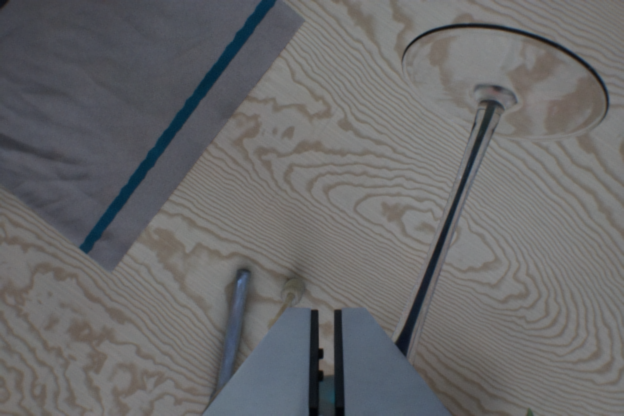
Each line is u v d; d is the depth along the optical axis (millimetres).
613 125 484
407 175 512
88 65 530
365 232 525
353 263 531
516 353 527
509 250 512
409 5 488
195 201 540
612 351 516
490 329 526
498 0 479
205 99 522
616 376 519
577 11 473
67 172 550
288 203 529
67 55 530
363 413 119
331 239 530
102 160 543
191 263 551
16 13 530
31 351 587
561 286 512
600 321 513
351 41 499
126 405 585
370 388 124
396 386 125
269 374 128
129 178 543
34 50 533
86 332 576
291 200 529
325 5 496
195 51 516
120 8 517
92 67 529
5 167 556
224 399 123
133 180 543
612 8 470
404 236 521
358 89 505
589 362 520
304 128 516
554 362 524
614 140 486
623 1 468
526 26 480
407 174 512
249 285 547
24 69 538
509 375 531
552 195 500
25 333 585
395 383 125
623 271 503
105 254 559
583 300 512
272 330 139
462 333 530
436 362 538
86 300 570
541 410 533
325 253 533
